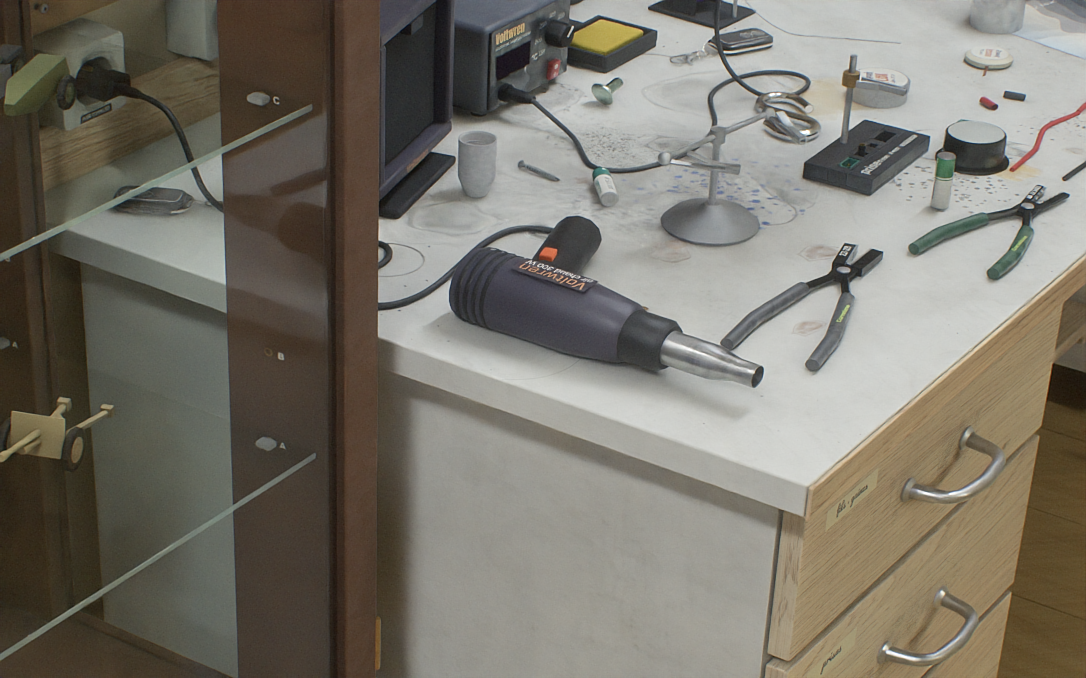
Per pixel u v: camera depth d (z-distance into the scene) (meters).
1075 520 3.131
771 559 1.773
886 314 1.868
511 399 1.764
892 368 1.796
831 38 2.342
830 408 1.743
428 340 1.806
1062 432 3.318
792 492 1.663
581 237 1.890
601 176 2.027
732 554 1.790
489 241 1.940
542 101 2.189
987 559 2.120
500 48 2.118
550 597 1.911
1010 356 1.987
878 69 2.232
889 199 2.042
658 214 2.001
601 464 1.820
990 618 2.186
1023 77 2.277
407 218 1.978
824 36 2.342
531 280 1.782
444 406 1.881
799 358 1.804
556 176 2.056
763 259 1.939
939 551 2.007
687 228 1.959
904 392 1.767
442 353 1.790
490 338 1.812
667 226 1.970
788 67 2.277
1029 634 2.913
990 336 1.846
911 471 1.887
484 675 1.991
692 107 2.190
